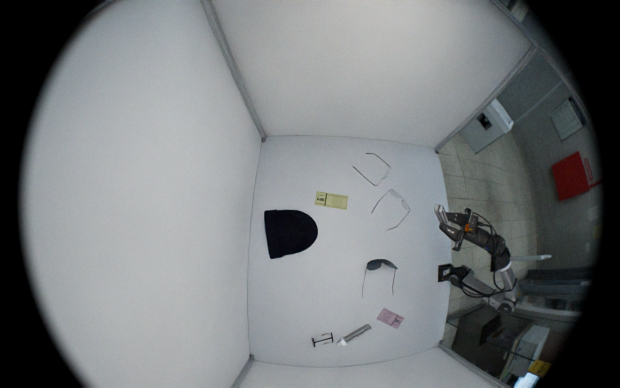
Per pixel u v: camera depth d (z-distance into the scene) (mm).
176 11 114
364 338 580
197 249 348
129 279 145
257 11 233
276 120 707
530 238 1280
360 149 800
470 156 1655
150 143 195
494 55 176
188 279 299
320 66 429
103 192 112
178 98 237
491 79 266
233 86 451
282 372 493
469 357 722
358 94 536
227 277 489
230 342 427
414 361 475
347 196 740
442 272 610
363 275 656
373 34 294
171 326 208
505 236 1352
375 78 452
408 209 720
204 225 383
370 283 646
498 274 1233
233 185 549
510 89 1454
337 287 647
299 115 675
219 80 365
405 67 379
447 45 245
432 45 268
